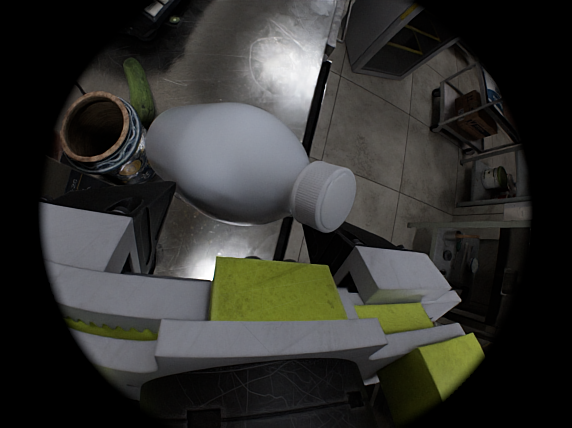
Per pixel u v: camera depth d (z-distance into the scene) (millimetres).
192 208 455
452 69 1894
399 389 53
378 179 1477
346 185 84
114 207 69
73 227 50
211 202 107
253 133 96
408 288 75
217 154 96
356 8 1266
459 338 57
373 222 1443
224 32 495
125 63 391
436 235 1288
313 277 50
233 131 97
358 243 93
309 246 125
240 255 480
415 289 76
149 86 437
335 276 95
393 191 1513
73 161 257
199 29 475
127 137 276
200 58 474
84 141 309
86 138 312
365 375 63
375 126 1498
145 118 397
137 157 316
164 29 449
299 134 541
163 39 448
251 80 510
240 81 501
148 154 168
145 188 95
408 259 90
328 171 80
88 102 259
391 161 1524
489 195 1692
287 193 90
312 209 79
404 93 1619
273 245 505
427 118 1686
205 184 102
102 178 401
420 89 1688
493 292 880
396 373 55
